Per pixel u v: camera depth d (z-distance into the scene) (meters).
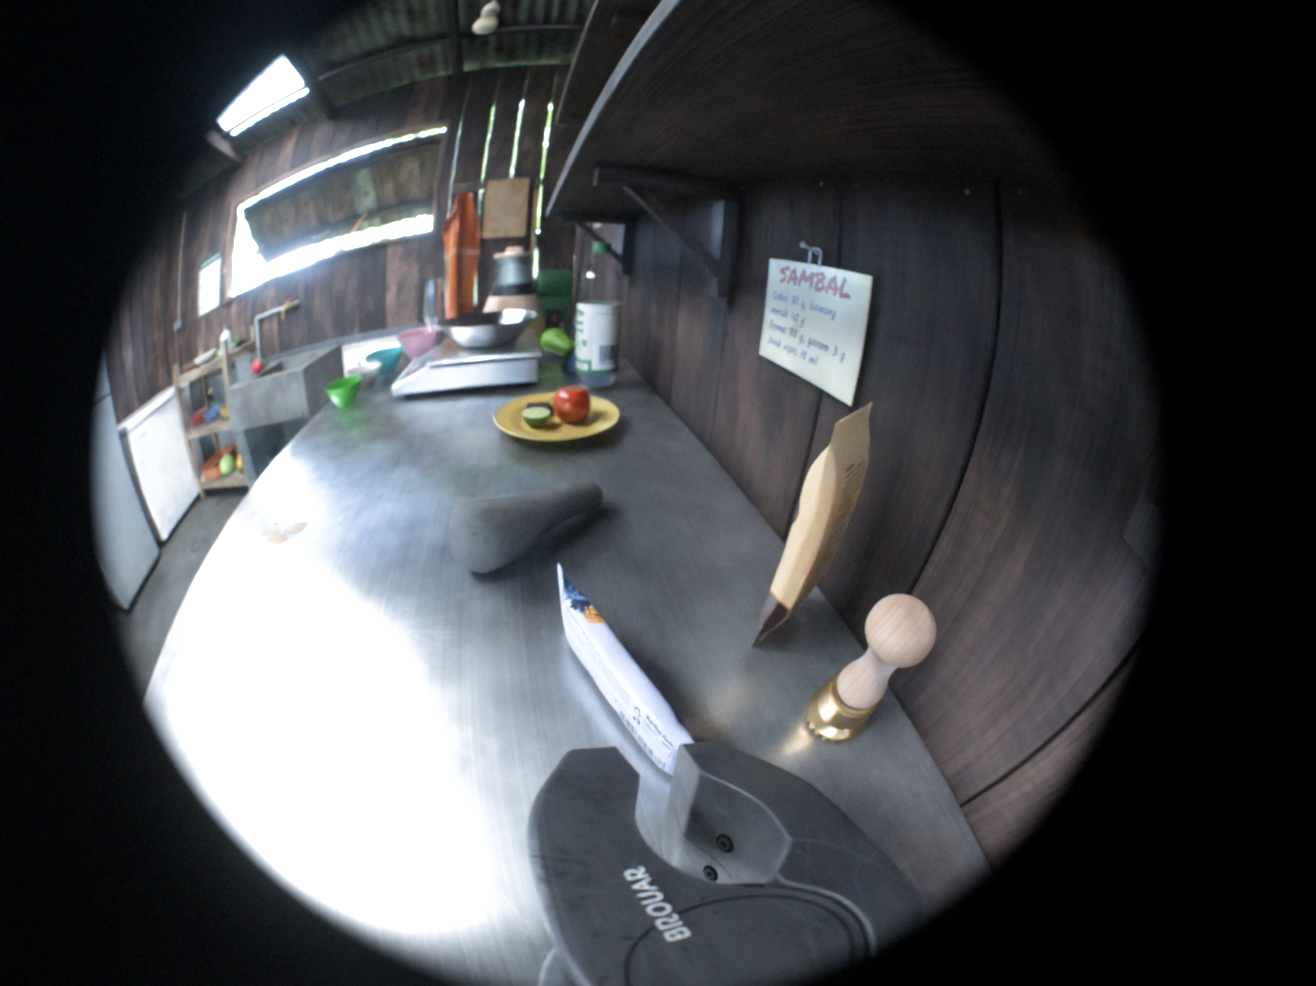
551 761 0.191
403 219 1.926
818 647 0.275
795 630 0.292
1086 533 0.080
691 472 0.510
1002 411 0.147
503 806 0.157
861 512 0.287
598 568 0.351
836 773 0.173
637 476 0.494
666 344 0.710
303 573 0.285
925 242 0.175
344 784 0.130
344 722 0.174
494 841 0.133
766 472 0.431
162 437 0.949
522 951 0.060
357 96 0.938
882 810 0.134
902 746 0.177
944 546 0.200
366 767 0.150
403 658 0.239
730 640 0.286
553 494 0.370
